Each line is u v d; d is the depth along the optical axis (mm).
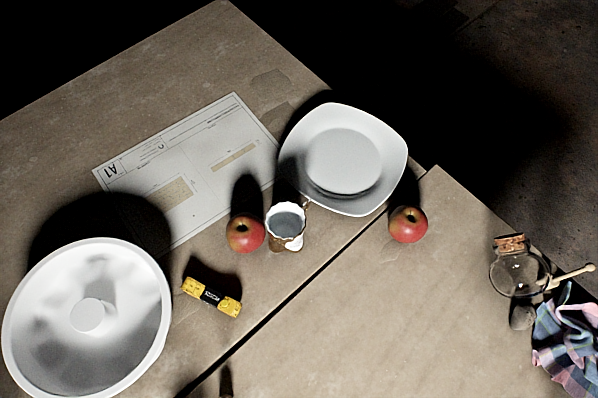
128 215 647
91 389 528
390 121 1667
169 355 564
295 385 555
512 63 1838
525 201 1540
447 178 703
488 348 587
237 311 575
